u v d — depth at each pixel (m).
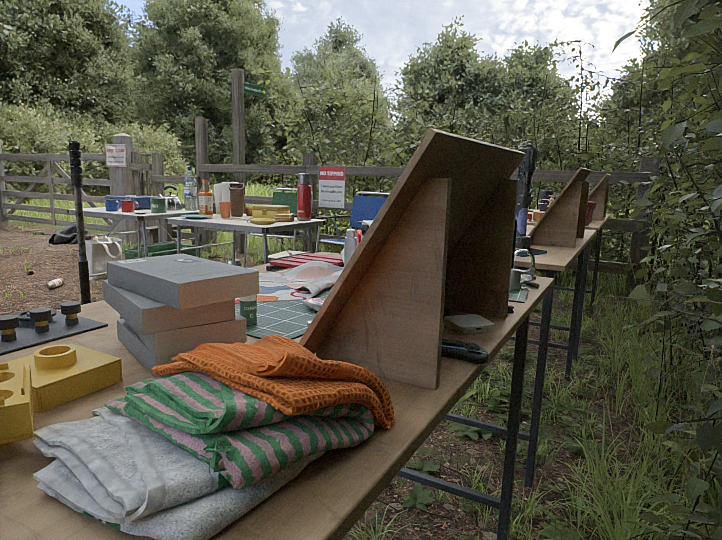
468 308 0.886
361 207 4.557
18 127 12.787
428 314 0.553
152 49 19.704
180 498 0.328
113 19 17.406
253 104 21.048
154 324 0.553
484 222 0.849
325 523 0.344
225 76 20.837
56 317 0.782
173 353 0.571
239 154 5.885
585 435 1.966
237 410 0.364
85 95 16.525
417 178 0.515
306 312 0.855
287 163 5.832
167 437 0.374
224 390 0.412
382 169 4.689
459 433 1.937
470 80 19.319
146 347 0.591
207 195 3.206
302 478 0.394
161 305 0.558
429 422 0.494
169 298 0.554
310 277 1.139
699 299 1.263
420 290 0.553
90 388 0.531
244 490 0.352
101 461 0.357
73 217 9.327
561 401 2.215
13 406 0.395
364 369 0.457
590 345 2.943
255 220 2.828
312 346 0.617
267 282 1.072
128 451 0.372
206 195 3.202
